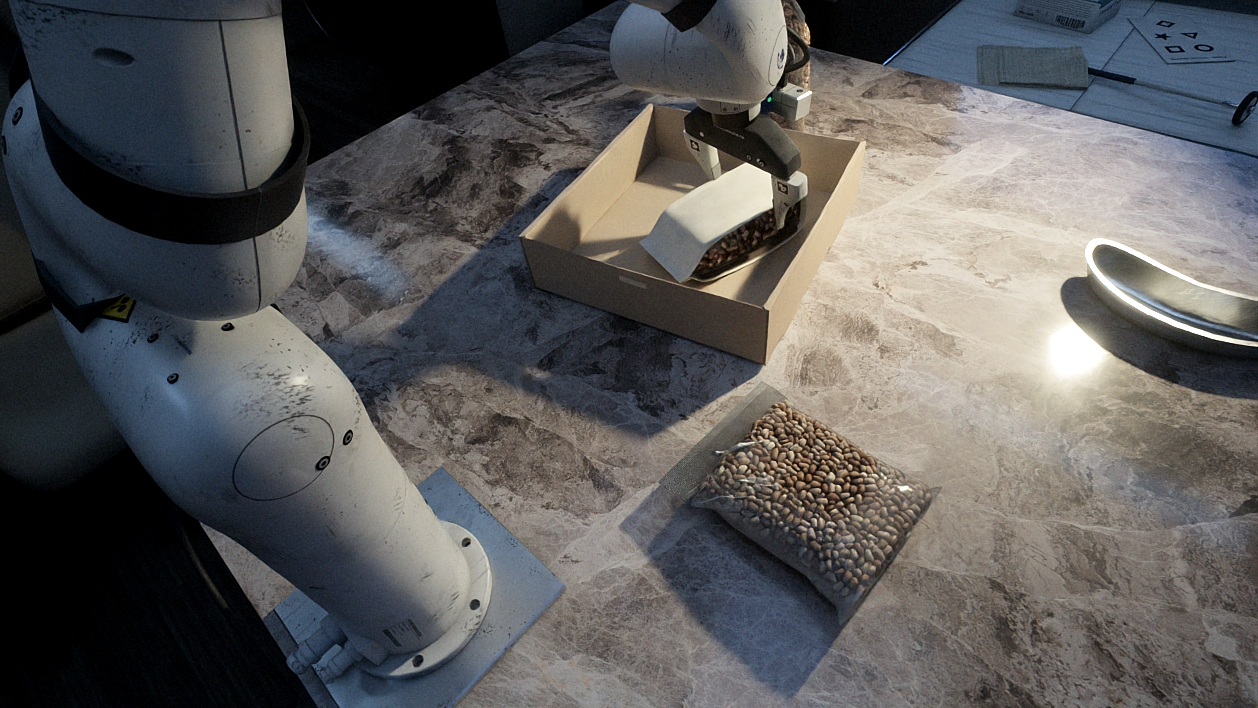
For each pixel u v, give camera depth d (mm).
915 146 900
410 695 485
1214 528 512
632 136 863
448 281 816
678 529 561
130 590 1567
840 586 473
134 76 220
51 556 1655
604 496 590
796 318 709
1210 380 601
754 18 440
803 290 713
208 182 246
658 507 577
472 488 611
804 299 727
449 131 1072
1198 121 1030
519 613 518
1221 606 474
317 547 367
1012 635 477
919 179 849
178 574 1582
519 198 921
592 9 1912
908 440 594
